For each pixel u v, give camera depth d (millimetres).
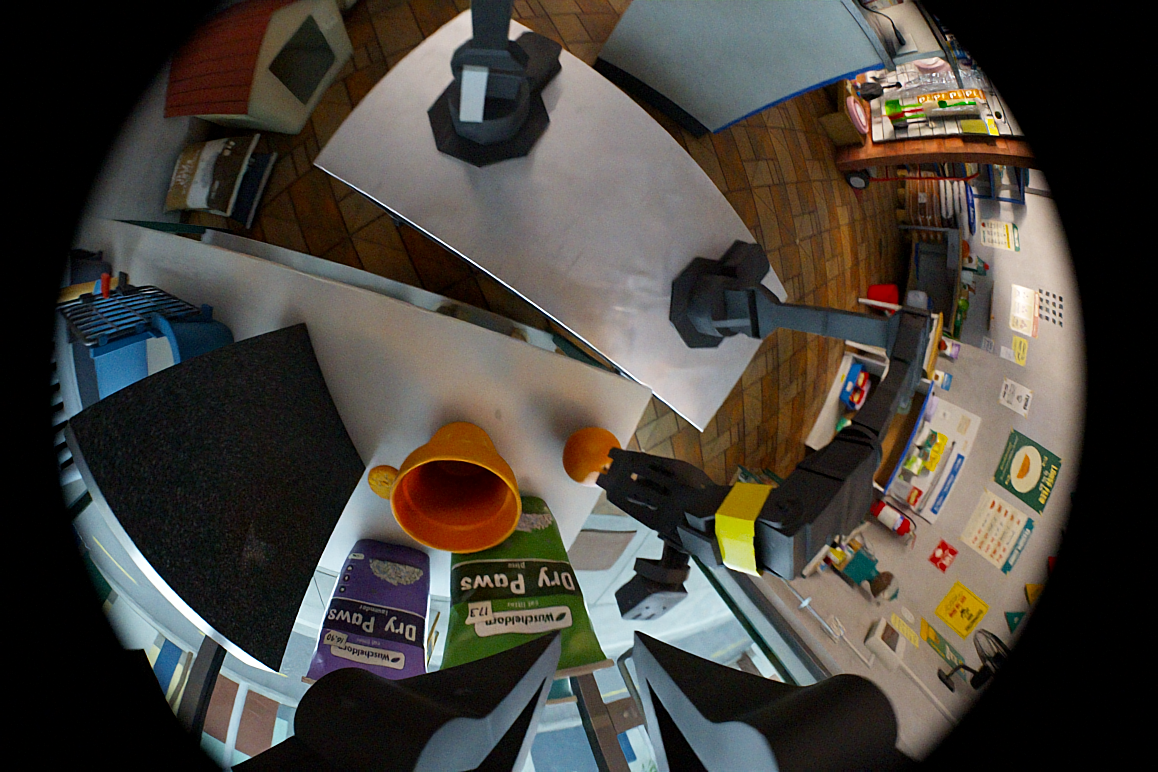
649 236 495
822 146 1072
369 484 352
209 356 114
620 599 186
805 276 1345
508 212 421
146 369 135
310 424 246
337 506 252
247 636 66
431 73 283
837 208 1264
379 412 330
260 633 78
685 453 1485
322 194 653
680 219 498
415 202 372
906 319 165
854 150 965
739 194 1065
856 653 462
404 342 313
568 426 411
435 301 779
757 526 136
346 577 294
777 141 1002
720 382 662
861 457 127
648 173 451
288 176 569
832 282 1445
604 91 370
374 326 296
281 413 200
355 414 321
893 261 1723
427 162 353
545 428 402
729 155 984
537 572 289
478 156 366
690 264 527
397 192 357
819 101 938
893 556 1045
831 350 1662
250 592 91
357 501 359
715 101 659
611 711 388
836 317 296
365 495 360
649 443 1382
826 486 122
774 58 349
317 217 678
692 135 916
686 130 902
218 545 83
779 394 1587
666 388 620
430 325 316
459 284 923
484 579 266
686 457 1498
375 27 398
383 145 317
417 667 229
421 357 325
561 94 358
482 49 177
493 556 298
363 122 285
